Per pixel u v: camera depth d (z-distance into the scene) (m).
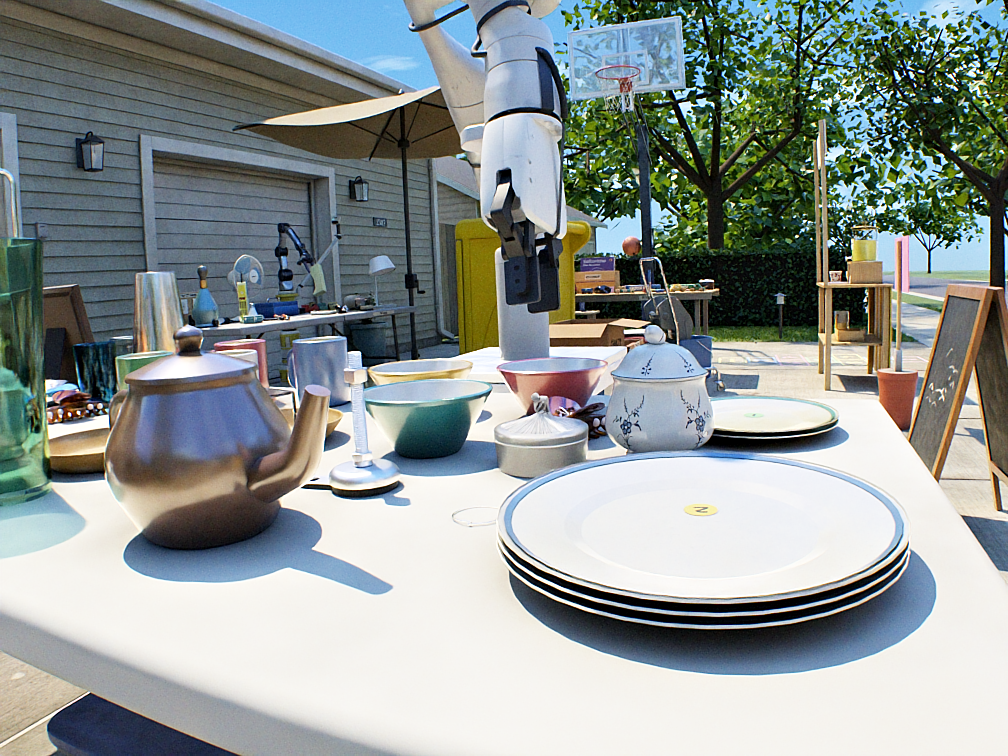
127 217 4.947
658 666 0.283
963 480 2.624
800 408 0.719
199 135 5.597
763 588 0.294
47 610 0.341
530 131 0.600
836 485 0.419
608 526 0.409
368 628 0.329
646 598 0.288
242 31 5.352
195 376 0.423
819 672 0.265
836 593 0.289
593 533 0.399
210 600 0.360
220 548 0.438
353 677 0.285
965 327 1.959
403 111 5.398
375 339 7.603
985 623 0.284
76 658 0.321
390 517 0.495
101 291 4.750
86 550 0.430
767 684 0.261
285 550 0.434
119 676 0.307
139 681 0.301
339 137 5.661
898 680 0.251
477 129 0.676
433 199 9.530
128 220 4.954
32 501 0.539
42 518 0.494
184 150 5.412
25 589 0.364
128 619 0.333
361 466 0.562
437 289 9.701
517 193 0.583
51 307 1.149
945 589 0.322
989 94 11.351
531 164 0.593
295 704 0.267
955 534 0.389
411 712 0.258
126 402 0.431
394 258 8.719
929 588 0.325
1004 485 2.509
